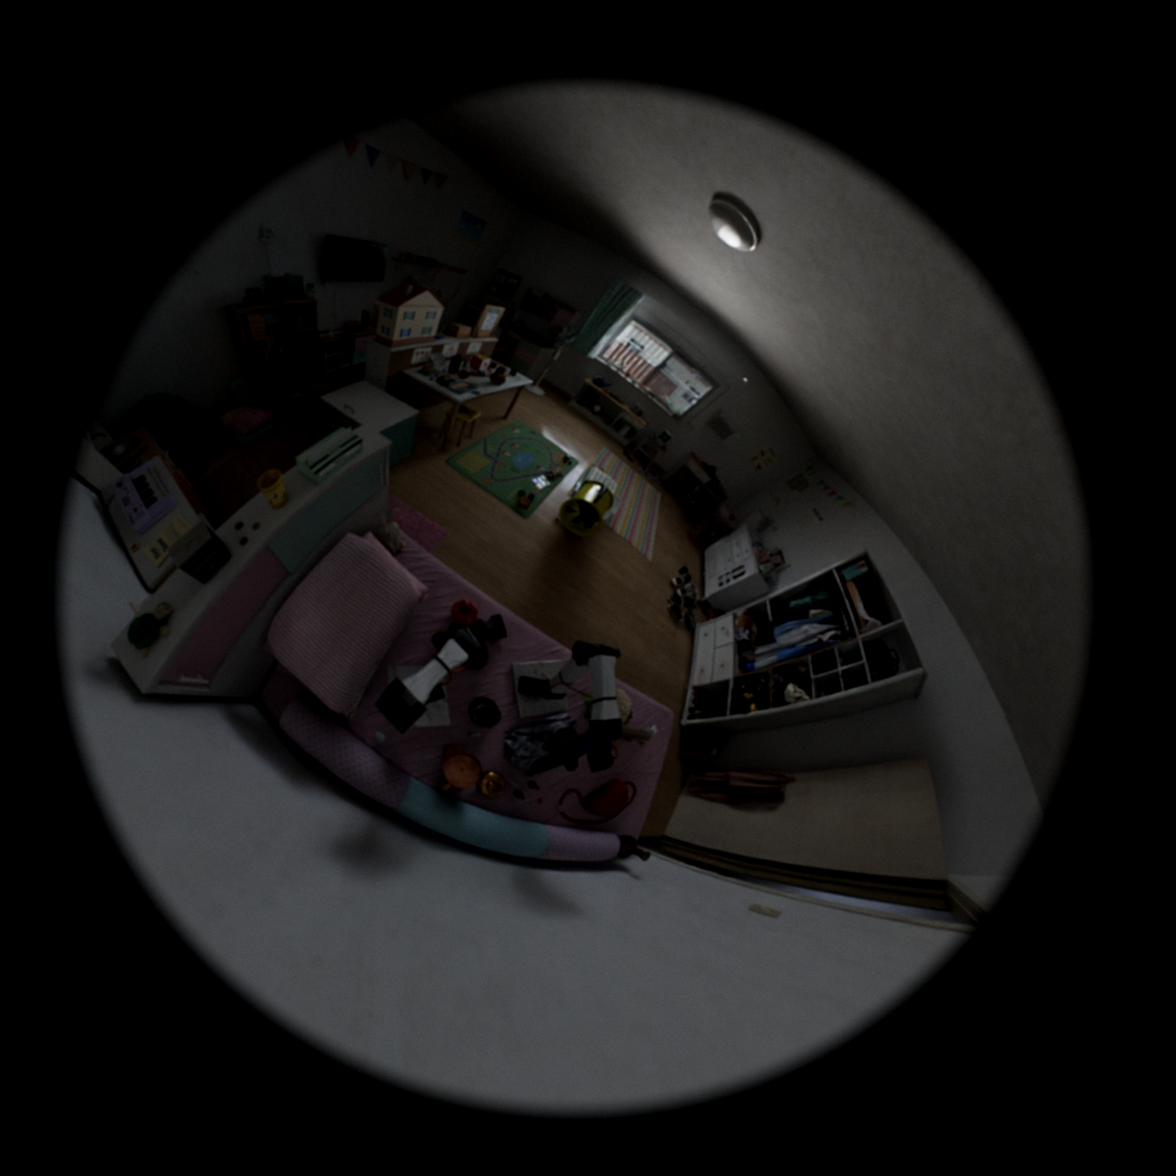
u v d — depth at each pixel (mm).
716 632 2466
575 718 1065
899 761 511
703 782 1709
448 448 1892
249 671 334
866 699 877
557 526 2230
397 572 629
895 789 436
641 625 2337
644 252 1038
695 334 2002
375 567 596
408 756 650
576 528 2221
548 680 913
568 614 1949
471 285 1776
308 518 424
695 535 3853
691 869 751
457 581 1013
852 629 1289
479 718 833
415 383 1467
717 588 2954
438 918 185
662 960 165
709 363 2379
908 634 682
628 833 923
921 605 786
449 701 823
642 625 2345
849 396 771
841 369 644
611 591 2286
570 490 2525
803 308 489
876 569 1047
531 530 2057
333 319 850
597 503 2022
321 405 1191
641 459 3952
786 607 1953
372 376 1120
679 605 2749
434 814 515
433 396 1846
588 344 2492
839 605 1438
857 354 429
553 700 1032
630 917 341
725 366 2298
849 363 537
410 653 805
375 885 184
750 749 1711
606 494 2161
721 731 2010
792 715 1347
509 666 1008
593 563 2295
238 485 661
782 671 1527
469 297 1991
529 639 1101
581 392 3418
